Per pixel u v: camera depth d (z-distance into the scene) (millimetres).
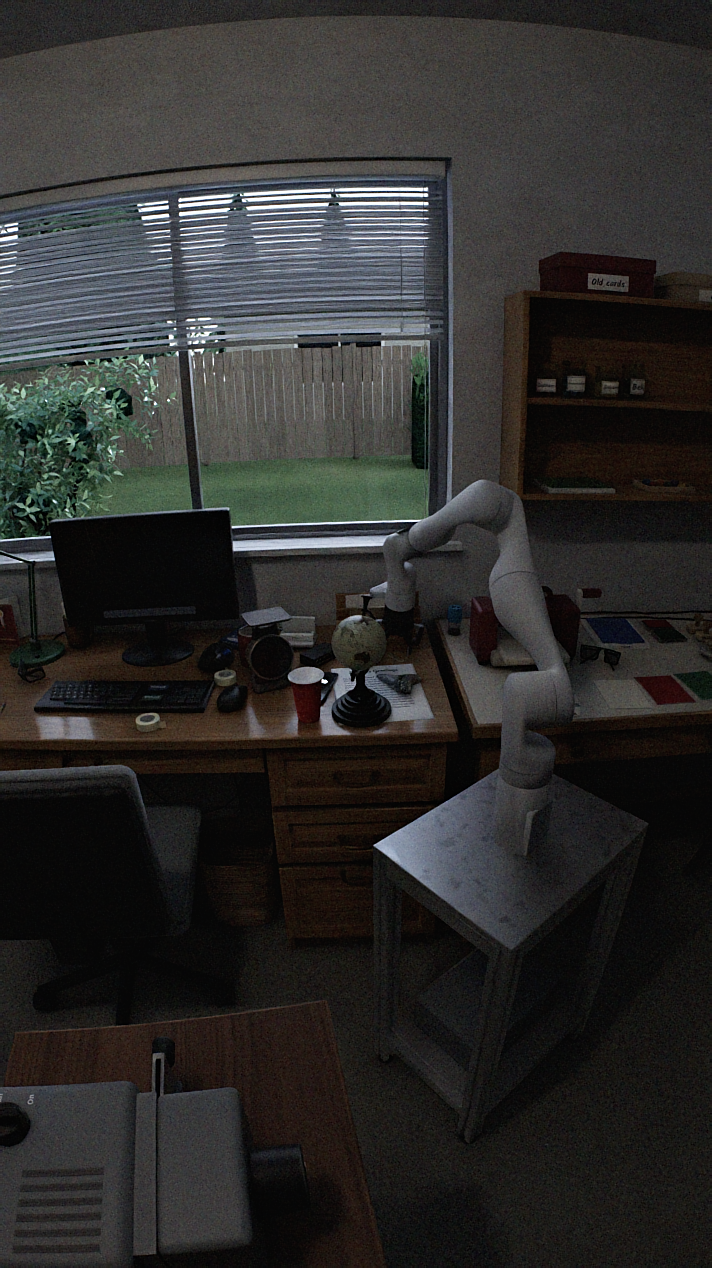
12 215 1505
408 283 1604
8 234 1501
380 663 1691
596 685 1516
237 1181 361
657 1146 1118
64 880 1089
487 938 923
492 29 1284
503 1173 1111
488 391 1683
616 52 1297
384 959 1206
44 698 1523
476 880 1022
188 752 1422
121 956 1527
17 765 1435
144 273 1574
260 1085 535
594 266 1380
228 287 1592
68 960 1173
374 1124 1236
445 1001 1282
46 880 1084
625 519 1833
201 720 1448
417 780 1459
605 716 1386
